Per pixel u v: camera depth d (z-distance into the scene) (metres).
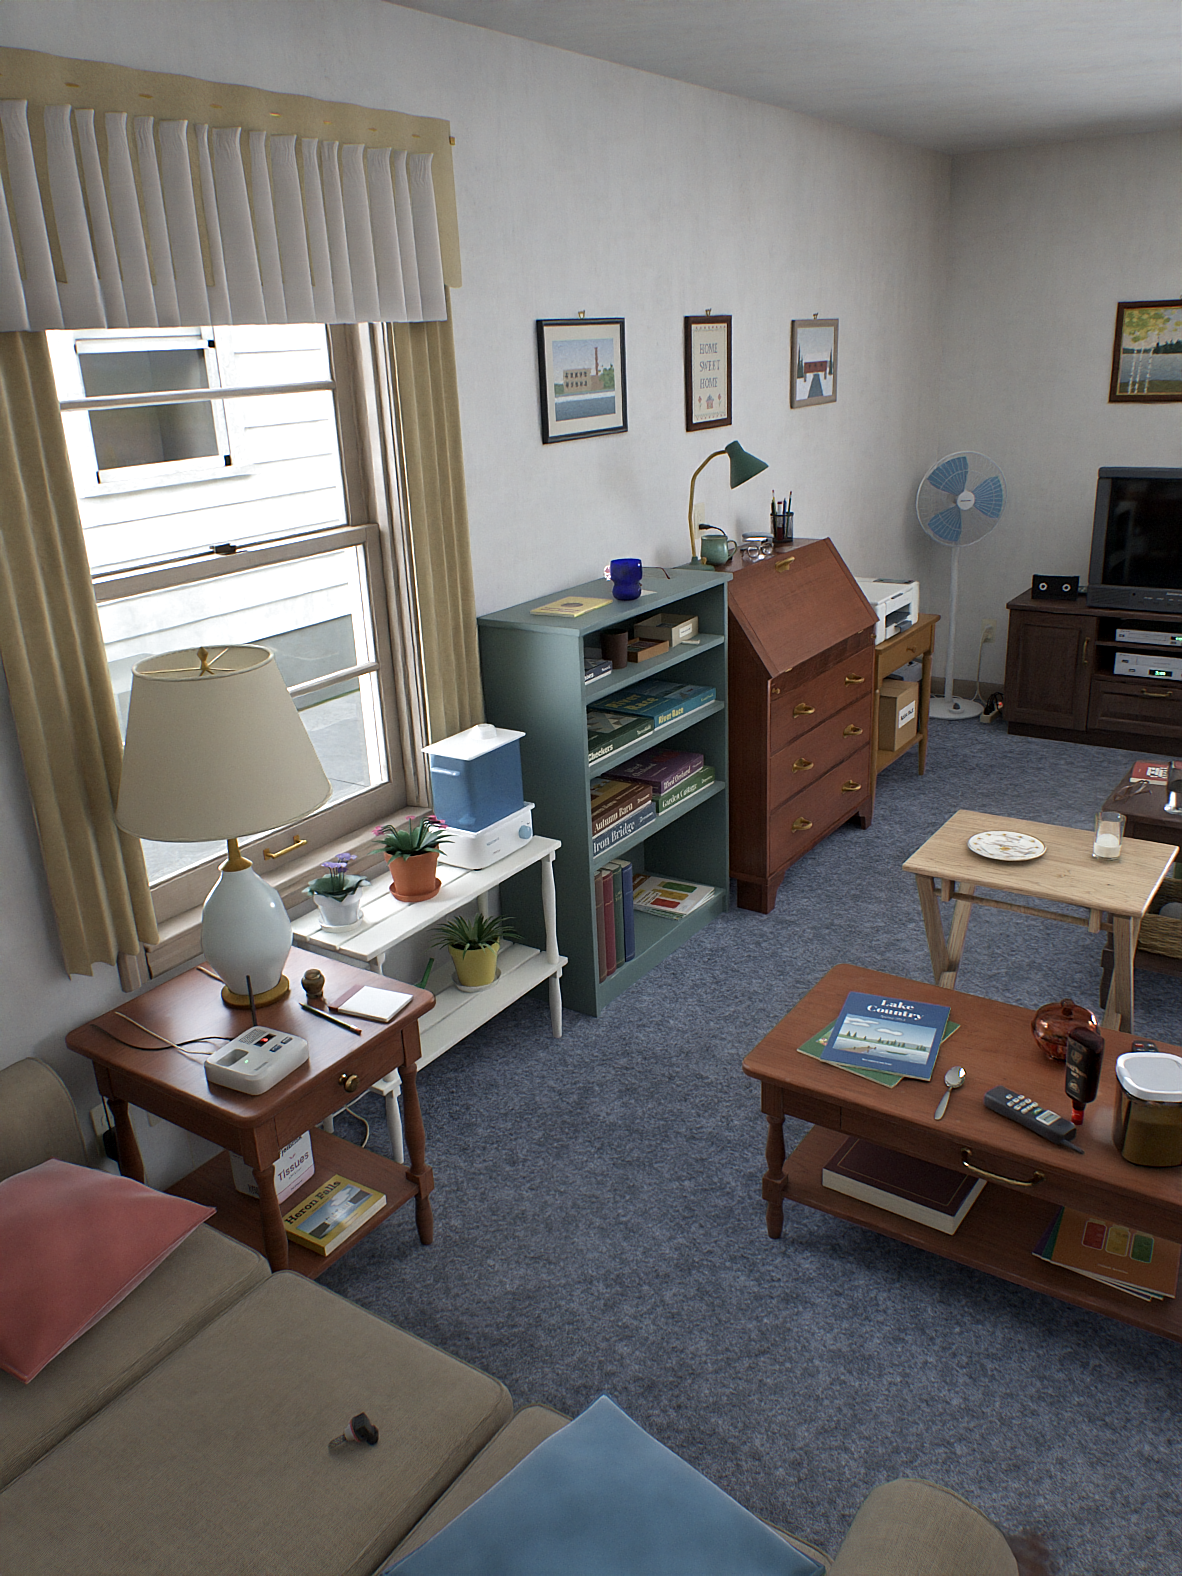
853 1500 1.929
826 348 4.572
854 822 4.556
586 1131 2.863
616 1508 1.336
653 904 3.760
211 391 2.503
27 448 2.045
